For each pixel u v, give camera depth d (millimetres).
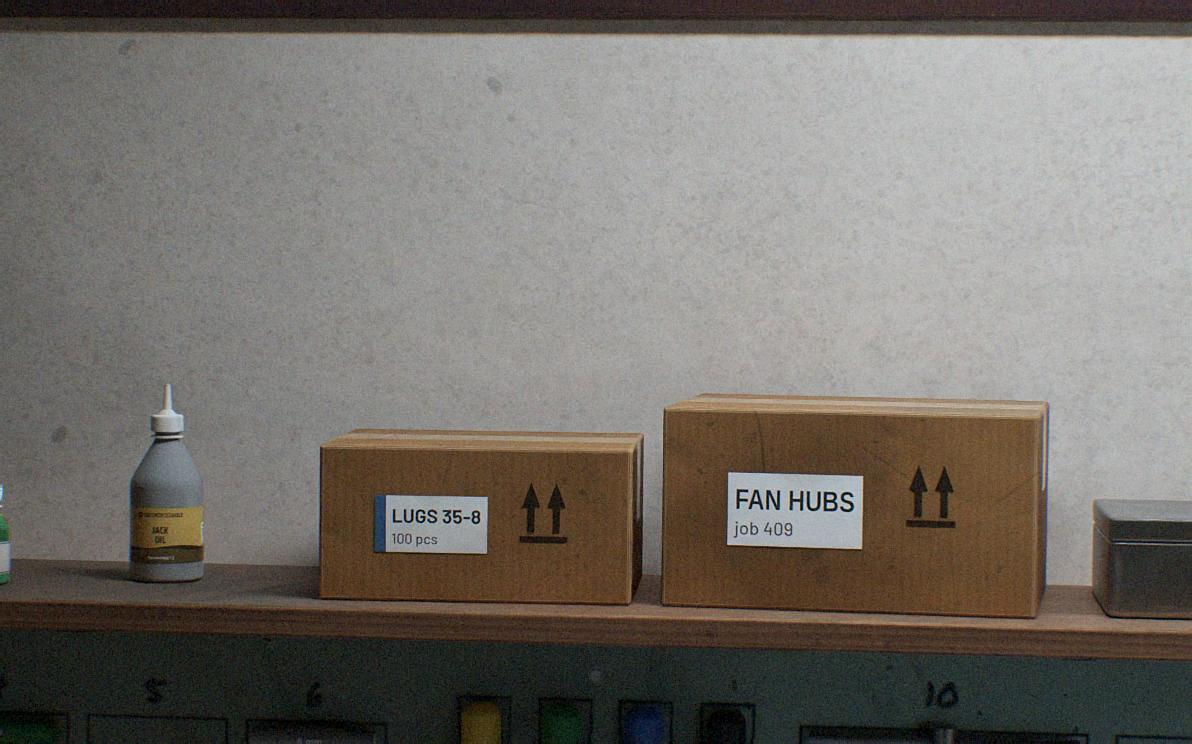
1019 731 2264
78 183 2346
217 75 2329
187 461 2227
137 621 2111
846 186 2278
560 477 2115
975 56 2263
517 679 2306
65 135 2346
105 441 2354
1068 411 2268
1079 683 2257
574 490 2115
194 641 2333
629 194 2298
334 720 2324
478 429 2320
